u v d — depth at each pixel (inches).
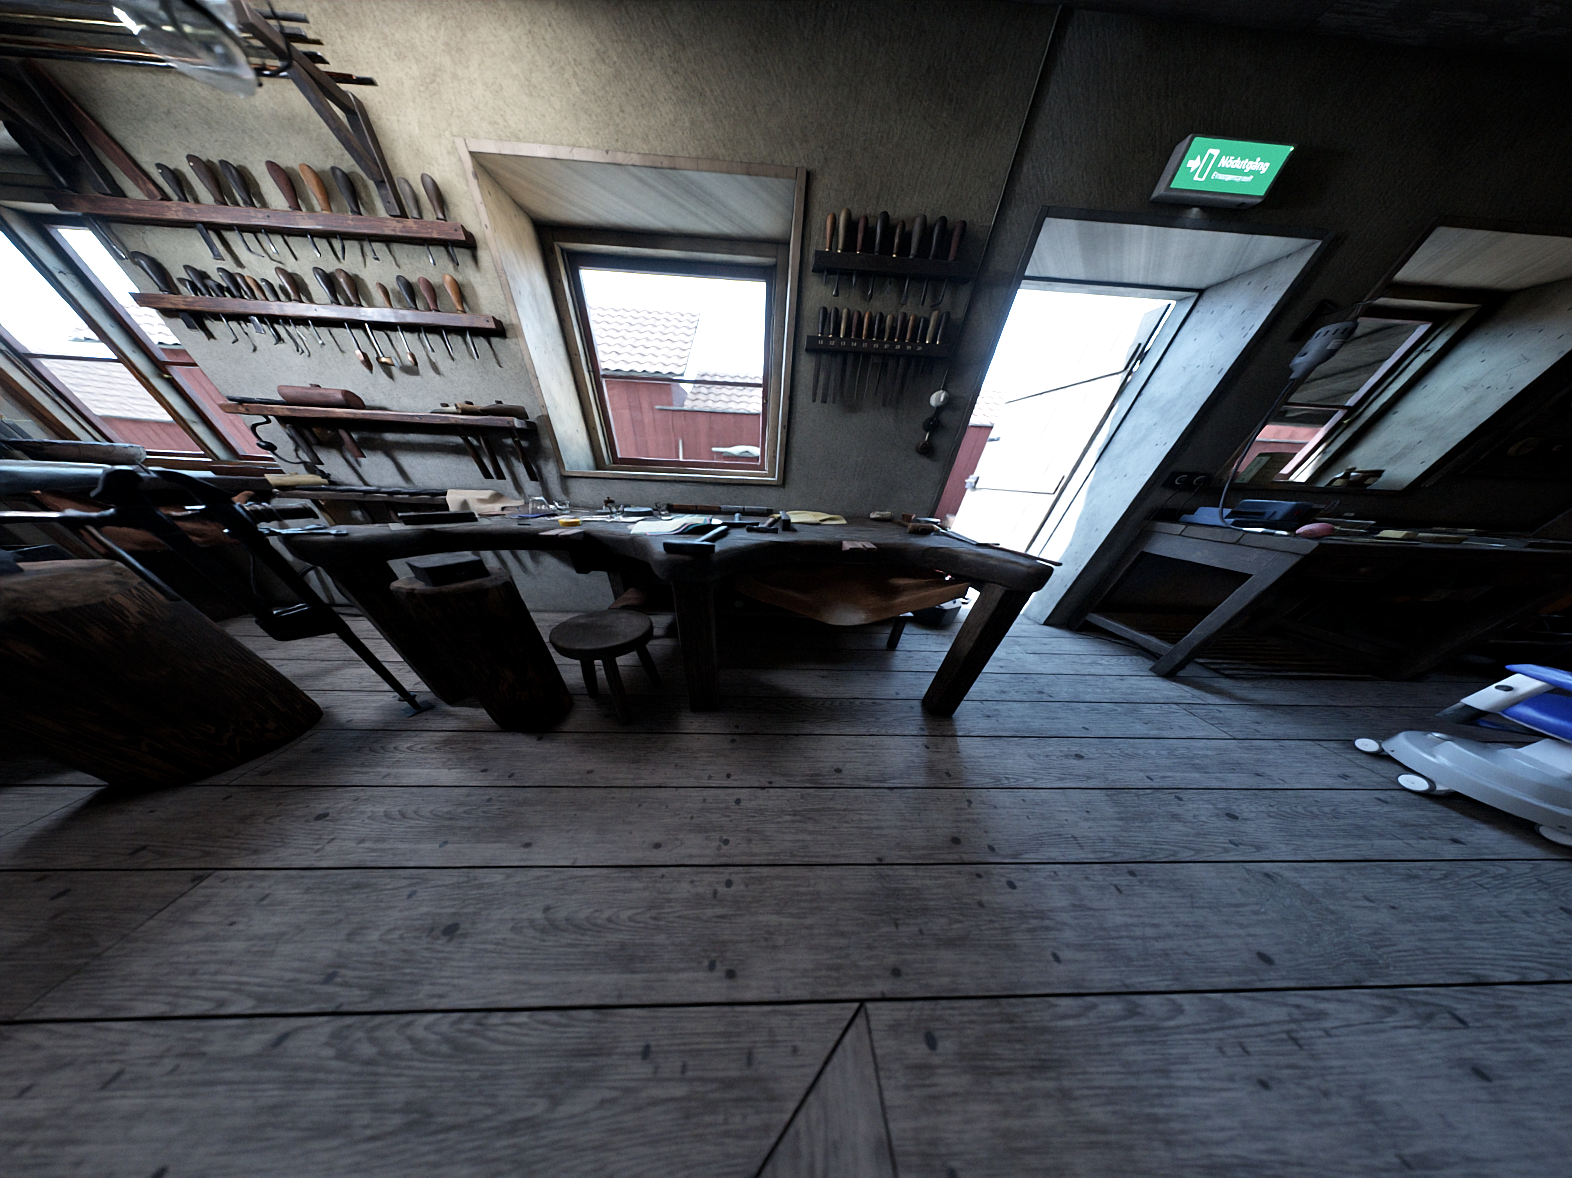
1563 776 33.88
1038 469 82.70
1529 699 35.31
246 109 35.03
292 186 37.77
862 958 23.82
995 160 38.00
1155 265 48.23
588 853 29.47
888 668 60.02
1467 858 32.40
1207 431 55.81
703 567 31.68
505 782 35.60
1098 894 28.18
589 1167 16.32
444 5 31.73
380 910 25.17
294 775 35.30
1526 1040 21.51
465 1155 16.47
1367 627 80.09
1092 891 28.37
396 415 47.78
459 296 43.32
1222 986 23.26
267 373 48.71
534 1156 16.52
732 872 28.55
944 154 37.67
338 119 33.13
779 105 35.49
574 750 39.95
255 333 45.97
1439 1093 19.44
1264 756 43.85
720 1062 19.38
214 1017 20.34
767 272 52.78
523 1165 16.30
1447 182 39.62
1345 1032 21.50
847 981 22.70
